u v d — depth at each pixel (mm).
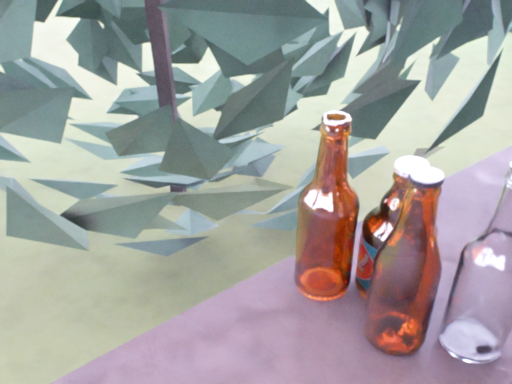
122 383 595
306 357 617
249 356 618
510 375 602
